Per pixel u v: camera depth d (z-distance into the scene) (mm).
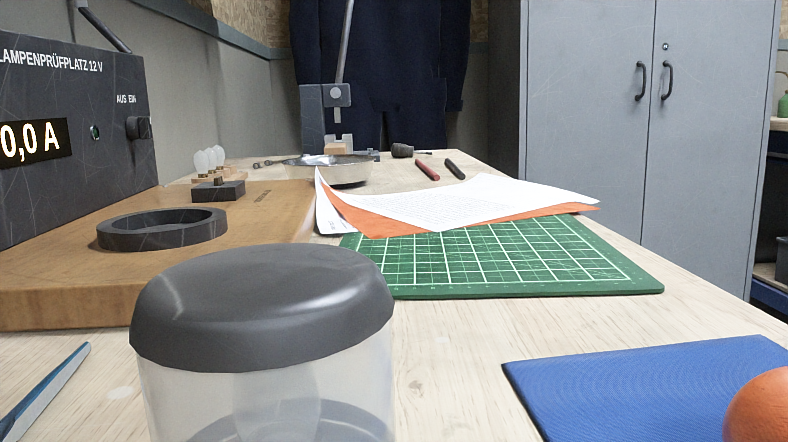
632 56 1723
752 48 1743
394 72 2008
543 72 1715
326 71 2010
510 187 768
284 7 2037
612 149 1787
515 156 1808
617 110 1759
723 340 277
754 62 1754
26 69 436
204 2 1227
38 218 446
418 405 235
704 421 210
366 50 1972
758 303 2464
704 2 1699
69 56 504
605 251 440
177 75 1028
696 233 1876
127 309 324
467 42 2027
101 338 312
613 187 1817
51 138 469
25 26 555
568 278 379
